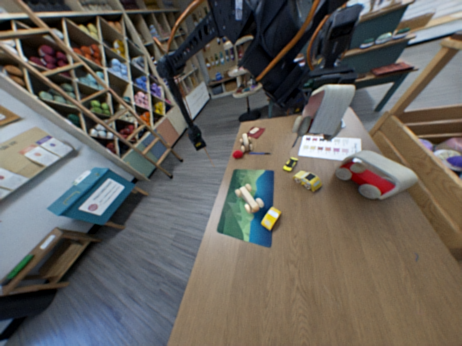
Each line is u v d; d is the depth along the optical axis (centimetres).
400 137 57.4
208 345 32.3
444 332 24.1
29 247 129.0
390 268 31.0
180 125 281.3
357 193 43.5
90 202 131.2
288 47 17.6
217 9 20.2
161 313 96.7
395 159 59.1
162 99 235.1
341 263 34.1
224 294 37.7
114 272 130.5
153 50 222.1
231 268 41.2
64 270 136.7
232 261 42.4
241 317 33.6
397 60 136.9
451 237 39.2
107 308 110.9
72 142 152.4
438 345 23.5
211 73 370.8
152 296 105.8
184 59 37.1
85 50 139.6
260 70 22.9
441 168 43.0
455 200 39.3
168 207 164.7
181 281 106.1
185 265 113.1
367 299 29.2
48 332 113.7
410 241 32.7
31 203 128.6
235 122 255.2
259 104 272.8
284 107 25.7
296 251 38.7
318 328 28.8
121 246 148.7
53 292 134.9
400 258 31.5
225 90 383.0
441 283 27.5
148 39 210.8
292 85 22.8
